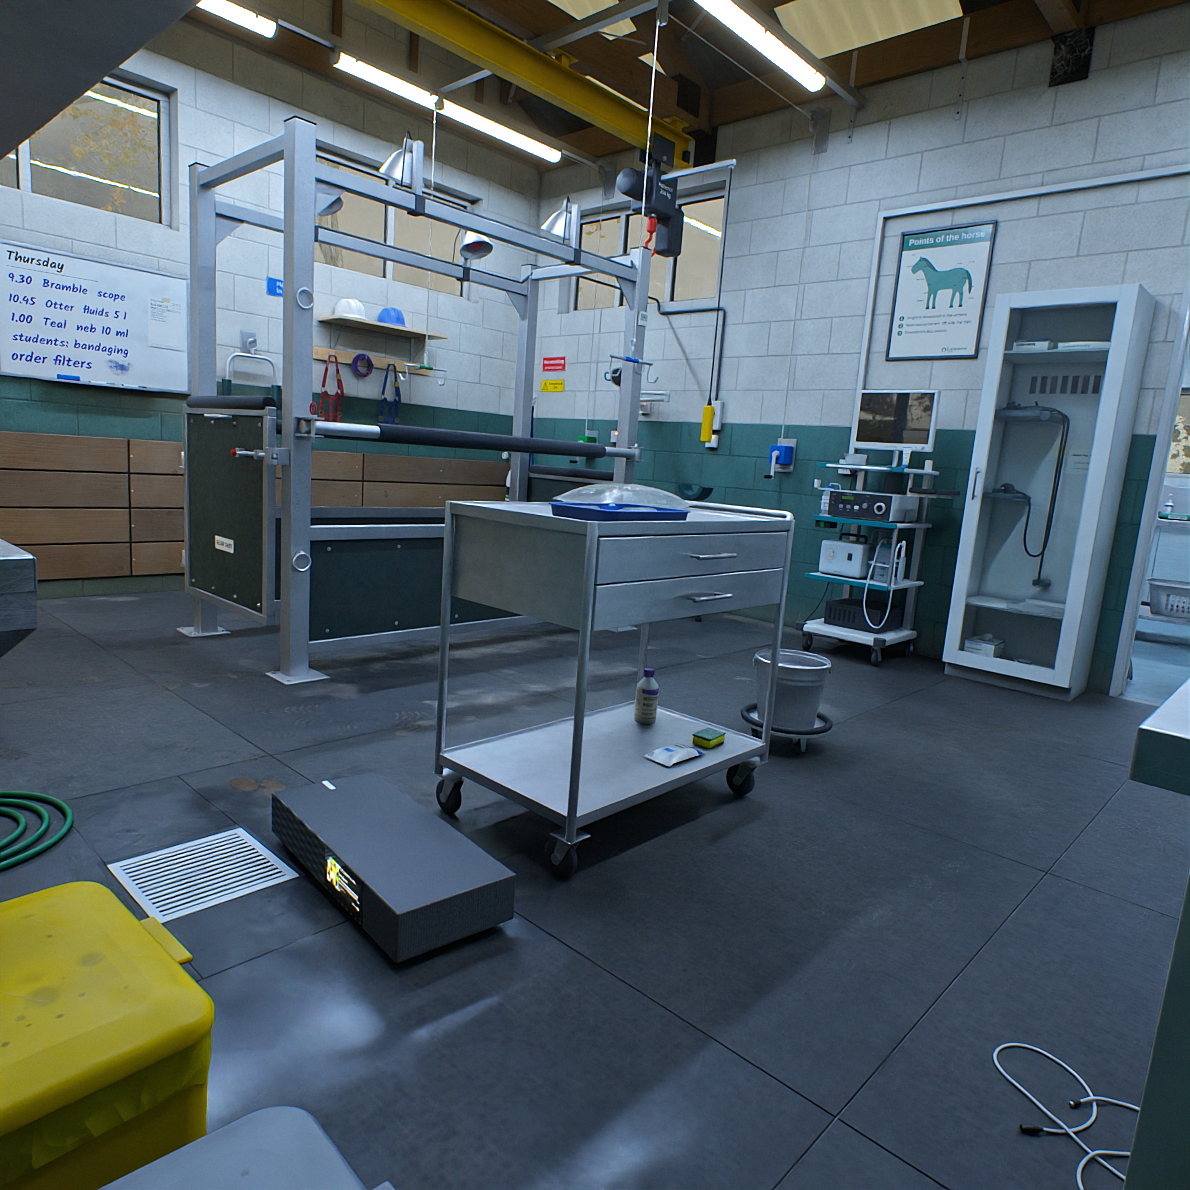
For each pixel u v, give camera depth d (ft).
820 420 17.302
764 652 10.403
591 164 20.419
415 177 11.782
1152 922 6.605
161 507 16.654
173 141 15.999
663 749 7.869
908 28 15.705
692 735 8.318
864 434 15.813
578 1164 3.951
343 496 19.589
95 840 6.679
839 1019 5.146
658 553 6.576
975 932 6.268
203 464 12.713
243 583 12.043
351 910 5.727
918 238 15.634
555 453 14.281
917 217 15.631
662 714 9.254
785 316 17.681
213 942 5.460
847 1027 5.077
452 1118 4.168
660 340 20.031
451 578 7.238
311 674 11.730
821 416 17.279
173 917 5.709
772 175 17.646
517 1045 4.716
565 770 7.393
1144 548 13.637
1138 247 13.279
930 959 5.869
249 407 11.352
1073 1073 4.799
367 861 5.815
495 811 7.761
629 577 6.359
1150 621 22.998
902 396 15.257
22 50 1.224
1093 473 12.751
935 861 7.397
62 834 6.658
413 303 20.181
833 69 16.379
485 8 13.883
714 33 17.375
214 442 12.376
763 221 17.875
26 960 2.548
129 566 16.397
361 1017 4.851
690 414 19.581
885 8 15.531
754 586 7.739
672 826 7.717
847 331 16.751
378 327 18.894
